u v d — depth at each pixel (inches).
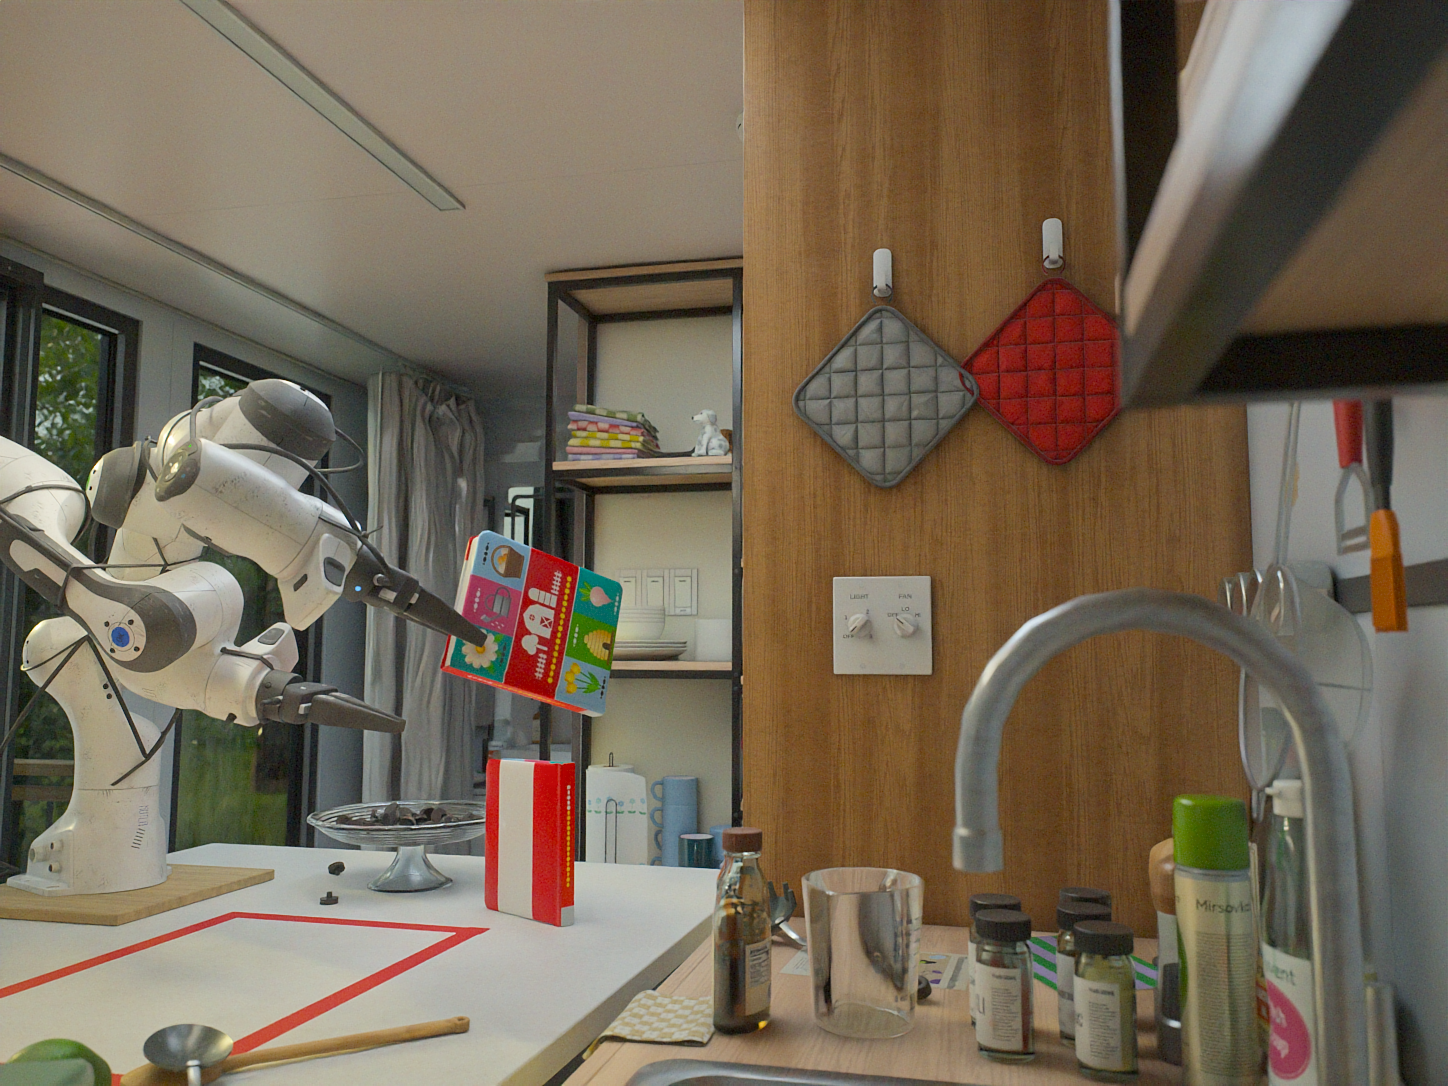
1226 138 8.50
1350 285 12.59
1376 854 34.83
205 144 82.07
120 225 95.99
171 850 119.95
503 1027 42.34
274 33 67.35
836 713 53.49
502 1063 38.67
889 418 53.56
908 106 55.49
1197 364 12.89
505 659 49.97
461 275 110.02
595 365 118.55
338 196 91.17
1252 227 8.76
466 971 49.71
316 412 46.37
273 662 55.33
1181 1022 32.55
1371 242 11.29
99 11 65.29
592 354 118.29
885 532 53.77
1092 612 24.24
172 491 41.64
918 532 53.42
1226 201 8.53
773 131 56.95
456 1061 38.86
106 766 64.10
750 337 56.20
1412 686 31.53
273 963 51.07
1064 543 51.87
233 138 81.07
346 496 152.62
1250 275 9.87
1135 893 49.80
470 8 64.57
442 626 47.51
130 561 62.24
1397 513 32.38
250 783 496.30
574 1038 42.76
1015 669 24.49
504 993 46.53
